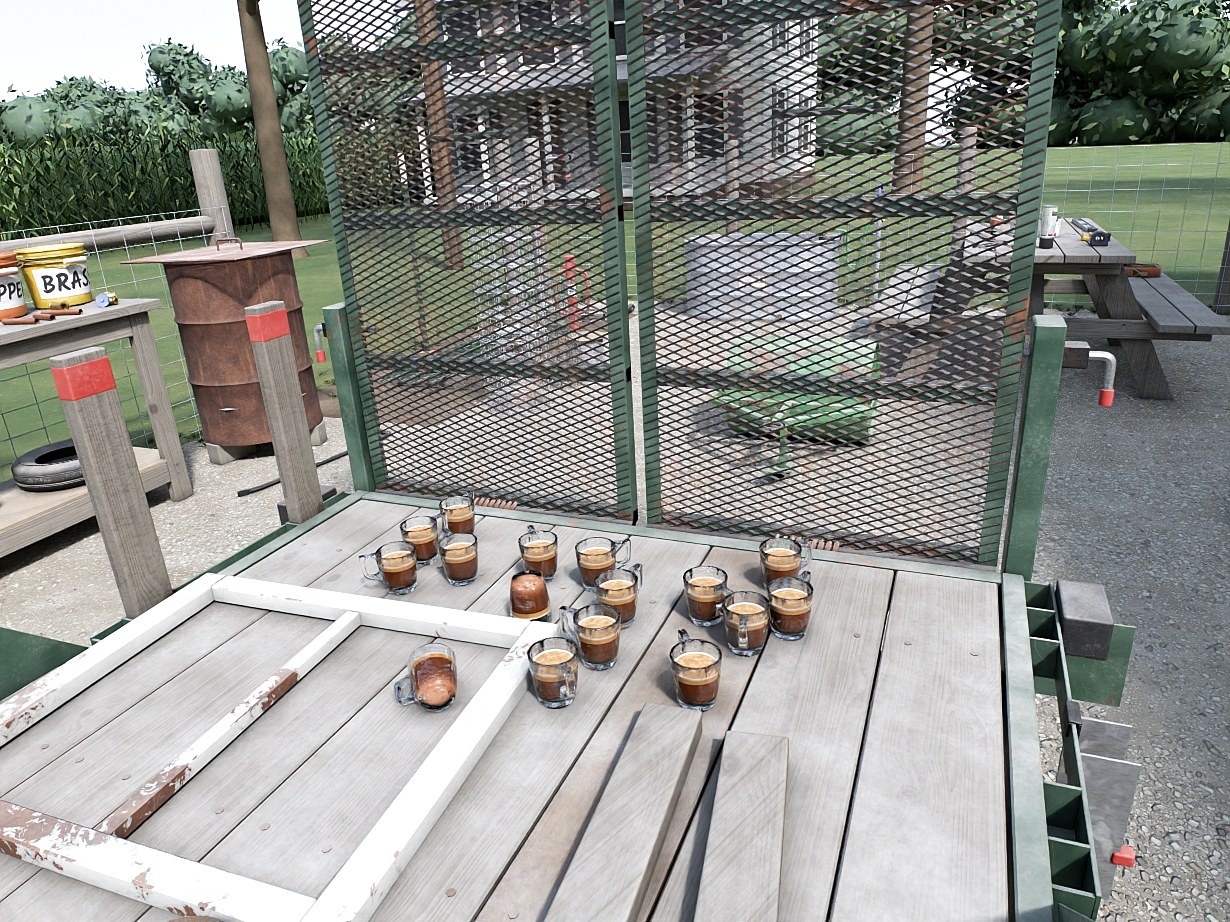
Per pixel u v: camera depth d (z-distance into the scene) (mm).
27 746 1256
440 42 1670
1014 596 1493
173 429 3455
